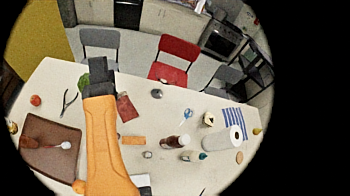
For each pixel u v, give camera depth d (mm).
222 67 889
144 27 2221
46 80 616
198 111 633
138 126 549
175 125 571
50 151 387
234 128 348
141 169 426
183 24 1945
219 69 914
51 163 353
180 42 976
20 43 650
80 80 515
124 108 588
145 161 451
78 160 404
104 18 2168
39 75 628
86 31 907
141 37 2257
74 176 348
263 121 1046
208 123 548
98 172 96
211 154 476
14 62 658
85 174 371
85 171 380
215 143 406
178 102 655
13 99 1092
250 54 2007
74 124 503
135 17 2047
